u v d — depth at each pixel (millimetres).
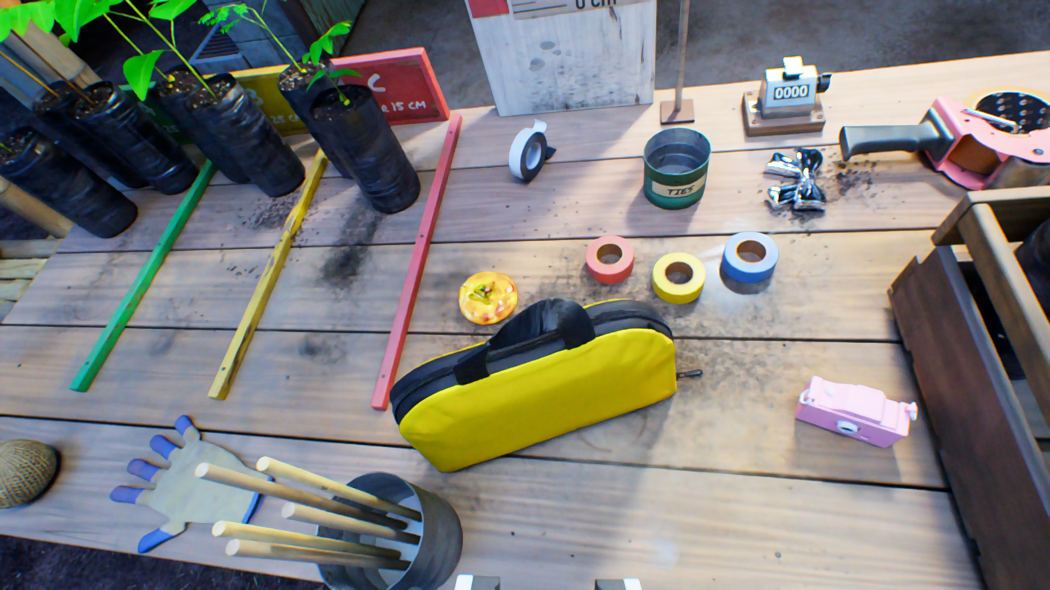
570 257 669
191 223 878
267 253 797
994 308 380
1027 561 355
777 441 499
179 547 575
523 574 486
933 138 593
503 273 679
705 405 533
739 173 682
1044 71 662
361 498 395
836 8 1999
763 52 1959
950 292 430
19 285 1261
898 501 453
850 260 582
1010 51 1700
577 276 651
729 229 639
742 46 2003
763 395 525
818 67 1854
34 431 708
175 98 755
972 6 1844
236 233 838
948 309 433
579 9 671
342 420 615
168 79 773
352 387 636
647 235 662
